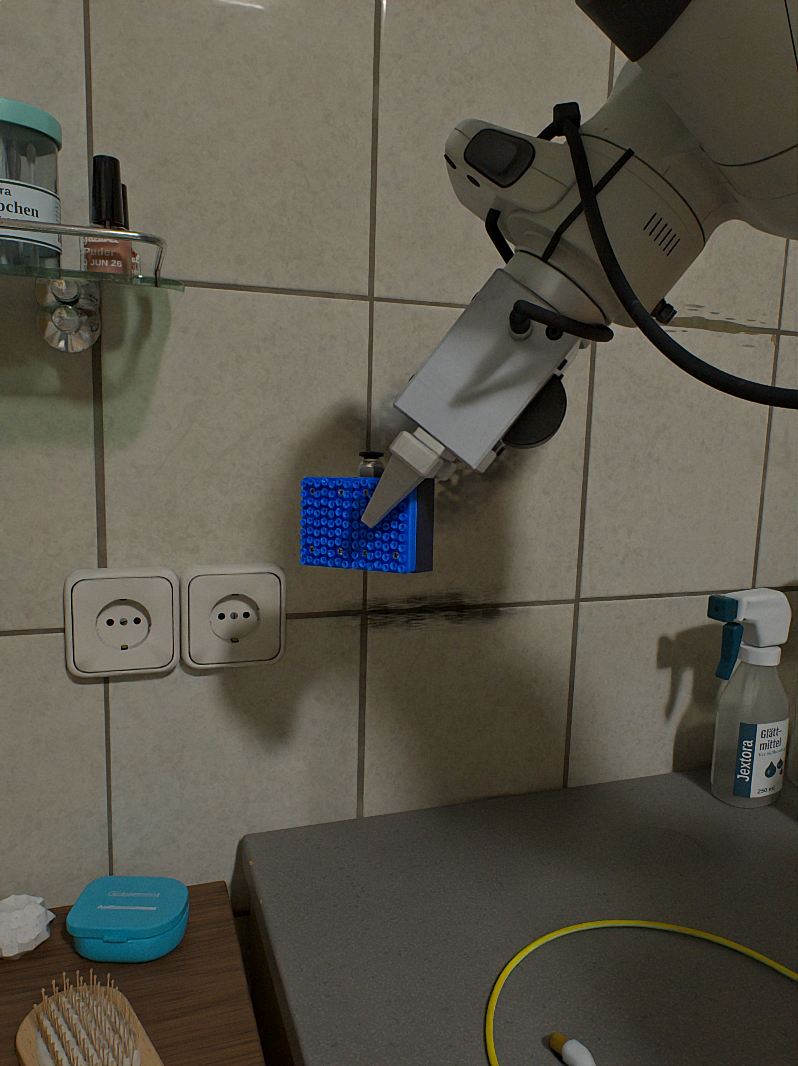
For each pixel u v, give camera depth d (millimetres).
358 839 631
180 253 563
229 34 552
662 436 722
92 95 531
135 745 606
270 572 607
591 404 694
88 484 566
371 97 591
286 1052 508
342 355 613
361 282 609
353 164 594
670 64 283
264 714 636
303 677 643
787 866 611
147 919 541
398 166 605
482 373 380
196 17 544
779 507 779
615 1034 437
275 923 524
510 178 371
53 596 570
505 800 704
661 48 279
